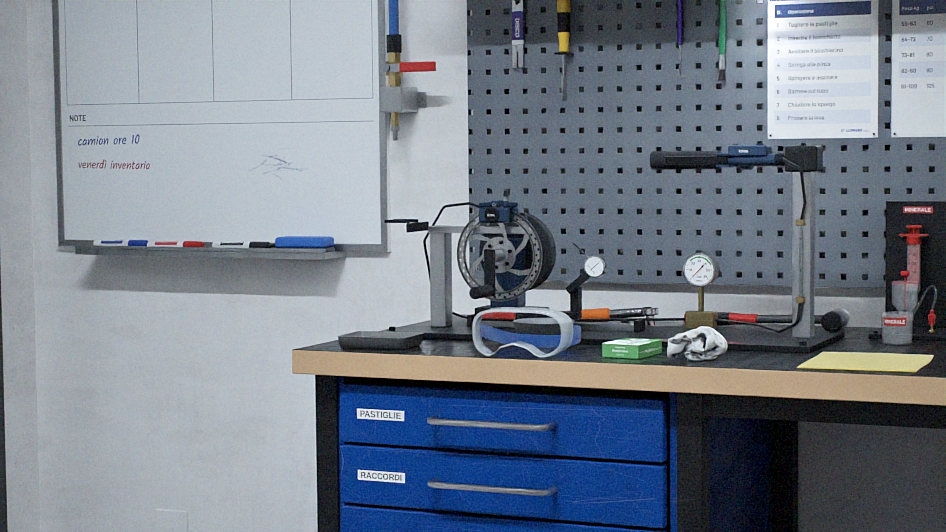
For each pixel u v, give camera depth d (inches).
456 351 111.87
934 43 120.82
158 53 146.89
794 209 113.84
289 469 144.86
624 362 105.28
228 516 147.55
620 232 131.89
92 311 151.85
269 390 145.16
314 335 143.11
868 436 125.30
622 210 131.71
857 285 124.07
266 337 144.96
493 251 118.81
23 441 153.28
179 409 148.87
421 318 139.08
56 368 153.78
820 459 126.81
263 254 140.37
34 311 154.32
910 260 119.55
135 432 150.83
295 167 142.28
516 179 134.10
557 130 132.49
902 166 122.28
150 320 149.49
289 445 144.72
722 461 114.45
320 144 141.21
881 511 125.27
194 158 146.11
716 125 127.47
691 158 114.80
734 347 110.96
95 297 151.63
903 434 124.29
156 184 147.79
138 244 147.19
